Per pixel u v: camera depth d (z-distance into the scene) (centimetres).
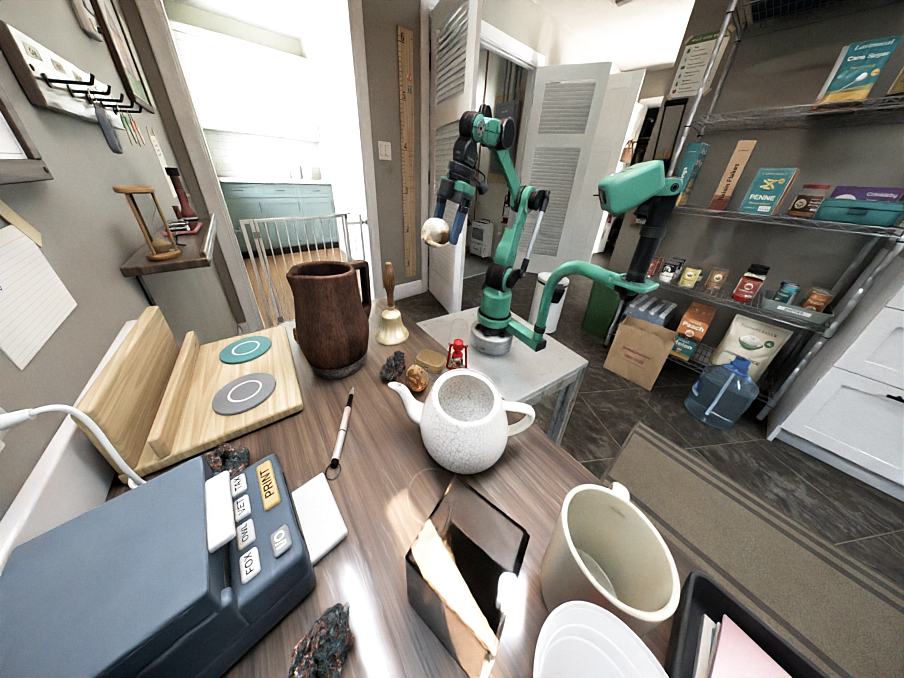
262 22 306.7
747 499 109.7
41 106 38.3
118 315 43.9
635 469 118.7
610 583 24.0
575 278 350.3
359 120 186.0
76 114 45.4
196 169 142.4
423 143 221.8
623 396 159.9
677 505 106.2
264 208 340.8
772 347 142.1
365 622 21.7
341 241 408.5
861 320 111.3
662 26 270.3
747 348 149.0
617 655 14.8
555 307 207.7
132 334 36.6
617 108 286.8
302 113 351.3
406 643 20.9
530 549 26.6
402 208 232.7
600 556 24.7
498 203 381.2
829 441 119.9
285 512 22.7
